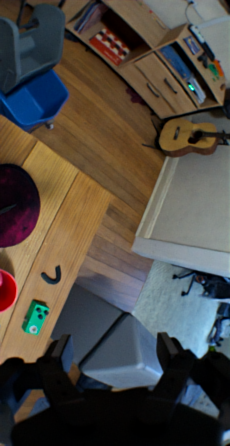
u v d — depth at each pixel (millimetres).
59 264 610
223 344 3548
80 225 644
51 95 978
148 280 1996
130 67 1352
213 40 1143
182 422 53
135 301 1922
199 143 1533
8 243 434
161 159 1980
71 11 928
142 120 1789
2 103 734
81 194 637
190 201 1632
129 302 1873
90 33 1220
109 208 1645
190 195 1658
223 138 1436
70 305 1210
